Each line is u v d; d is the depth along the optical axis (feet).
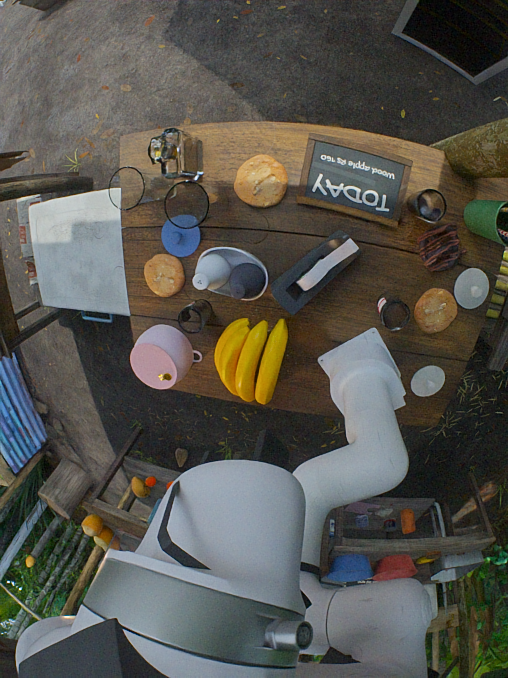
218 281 1.486
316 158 1.227
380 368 1.490
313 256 1.394
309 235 1.469
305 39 2.515
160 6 2.190
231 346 1.645
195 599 0.169
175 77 3.094
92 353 6.250
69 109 3.411
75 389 7.122
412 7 1.278
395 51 2.323
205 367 2.016
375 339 1.657
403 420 1.940
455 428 5.422
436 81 2.431
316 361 1.829
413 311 1.542
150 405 6.688
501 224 1.017
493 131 0.617
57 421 8.208
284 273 1.496
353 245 1.242
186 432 6.914
